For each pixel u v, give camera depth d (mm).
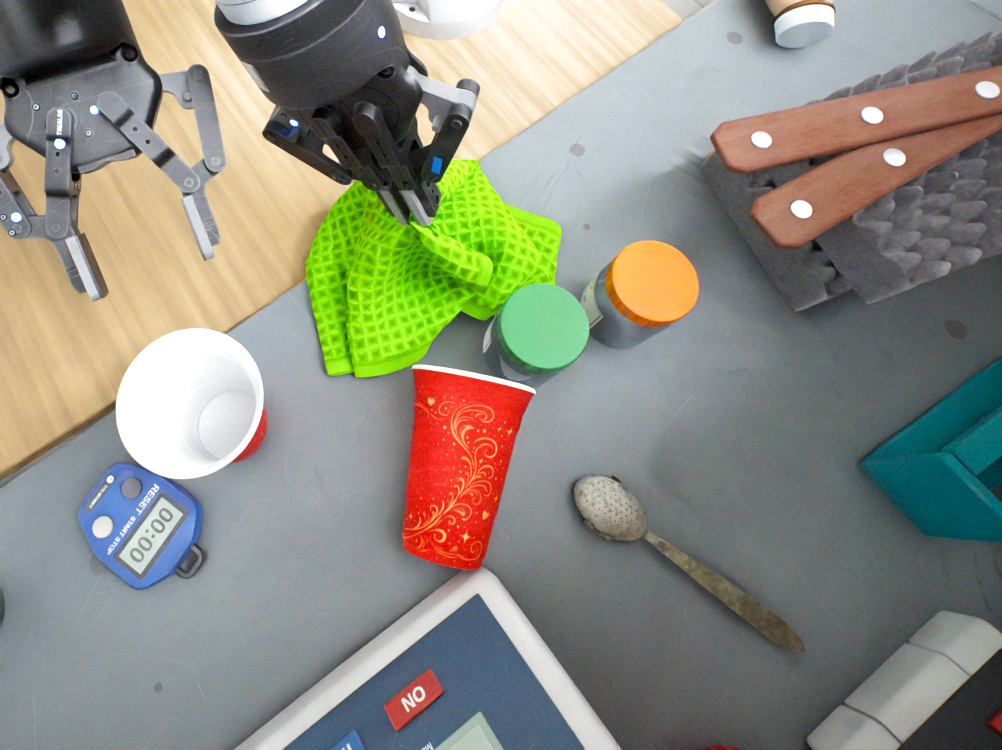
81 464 428
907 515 403
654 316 383
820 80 532
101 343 496
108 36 315
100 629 391
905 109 382
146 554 390
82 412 476
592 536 404
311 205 537
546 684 325
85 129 333
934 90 385
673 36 553
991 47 419
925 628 377
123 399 339
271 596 395
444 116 310
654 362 445
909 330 450
